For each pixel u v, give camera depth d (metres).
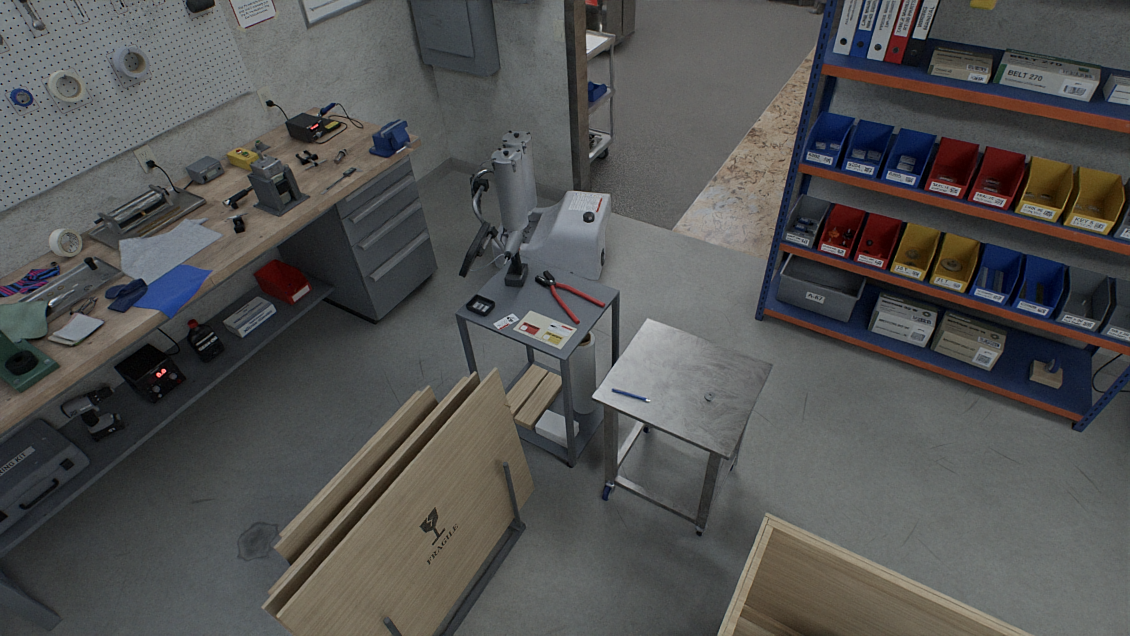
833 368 3.032
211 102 2.792
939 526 2.427
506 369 3.096
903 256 2.806
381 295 3.230
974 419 2.787
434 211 4.120
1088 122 1.994
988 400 2.860
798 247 2.882
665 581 2.311
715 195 4.151
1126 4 2.099
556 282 2.334
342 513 1.799
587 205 3.479
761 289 3.144
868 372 3.006
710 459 2.023
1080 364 2.869
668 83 5.442
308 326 3.364
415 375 3.086
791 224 2.998
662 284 3.520
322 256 3.143
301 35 3.097
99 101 2.402
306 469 2.711
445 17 3.479
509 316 2.235
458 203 4.180
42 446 2.422
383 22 3.515
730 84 5.390
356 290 3.187
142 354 2.732
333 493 1.863
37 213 2.365
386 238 3.119
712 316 3.321
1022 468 2.598
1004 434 2.724
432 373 3.092
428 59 3.766
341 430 2.857
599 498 2.568
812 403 2.883
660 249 3.750
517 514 2.367
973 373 2.853
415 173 4.175
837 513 2.483
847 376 2.993
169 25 2.530
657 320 3.312
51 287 2.268
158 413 2.702
